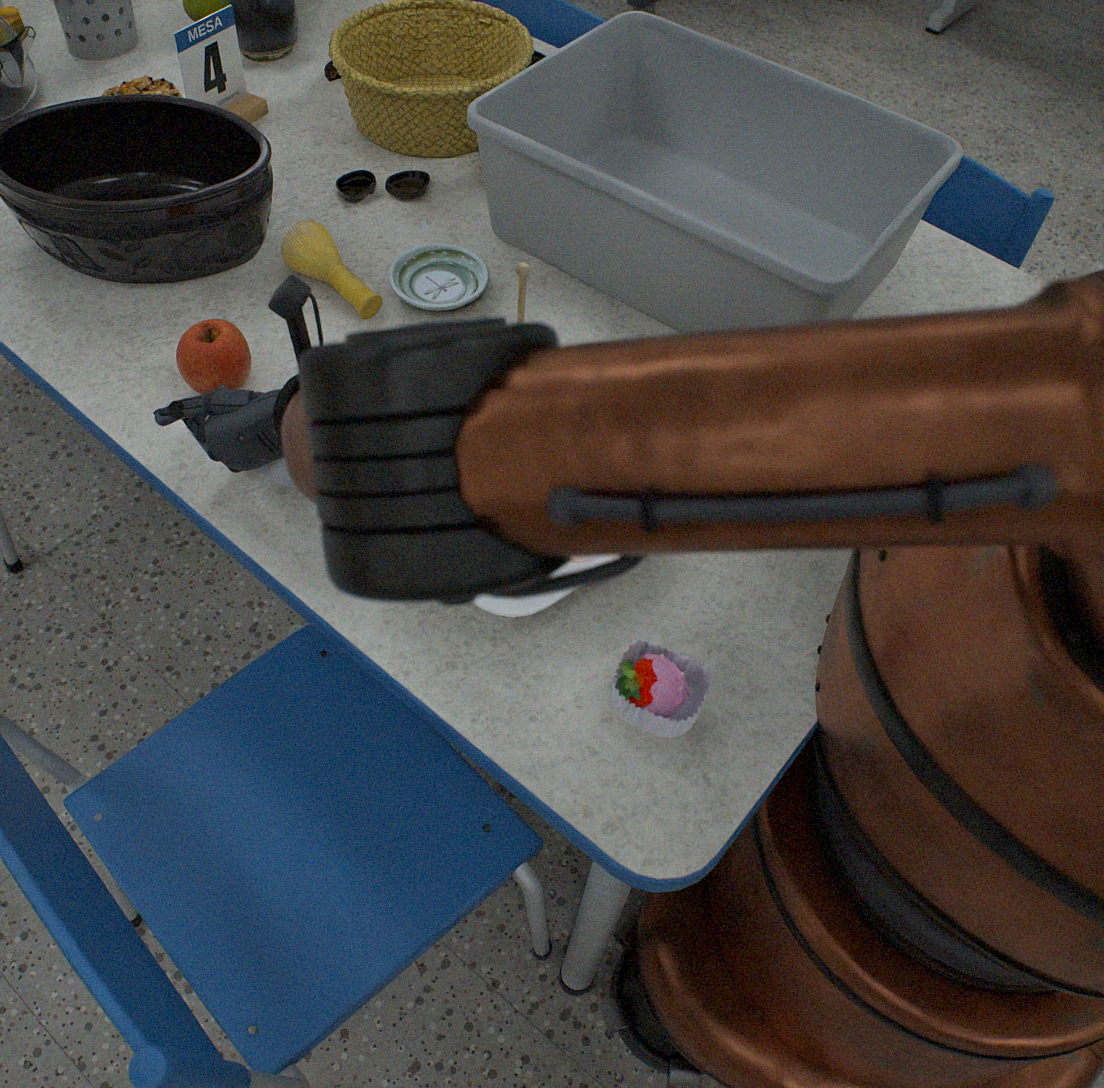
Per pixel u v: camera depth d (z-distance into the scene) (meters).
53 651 1.429
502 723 0.696
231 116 0.947
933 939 0.719
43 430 1.684
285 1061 0.789
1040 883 0.526
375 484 0.327
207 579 1.518
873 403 0.278
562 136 1.056
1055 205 2.253
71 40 1.198
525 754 0.683
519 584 0.341
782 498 0.292
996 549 0.465
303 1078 0.792
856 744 0.630
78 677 1.406
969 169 1.096
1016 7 2.913
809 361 0.286
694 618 0.755
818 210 1.058
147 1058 0.514
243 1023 0.804
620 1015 1.043
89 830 0.894
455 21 1.161
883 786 0.611
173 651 1.441
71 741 1.347
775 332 0.300
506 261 0.999
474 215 1.043
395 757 0.959
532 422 0.310
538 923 1.026
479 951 1.211
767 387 0.288
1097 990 0.599
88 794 0.915
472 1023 1.160
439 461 0.322
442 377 0.317
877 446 0.279
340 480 0.335
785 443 0.287
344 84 1.072
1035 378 0.264
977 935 0.622
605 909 0.897
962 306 0.996
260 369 0.892
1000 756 0.502
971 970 0.716
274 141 1.113
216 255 0.940
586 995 1.186
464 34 1.166
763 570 0.785
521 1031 1.158
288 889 0.878
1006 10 2.893
